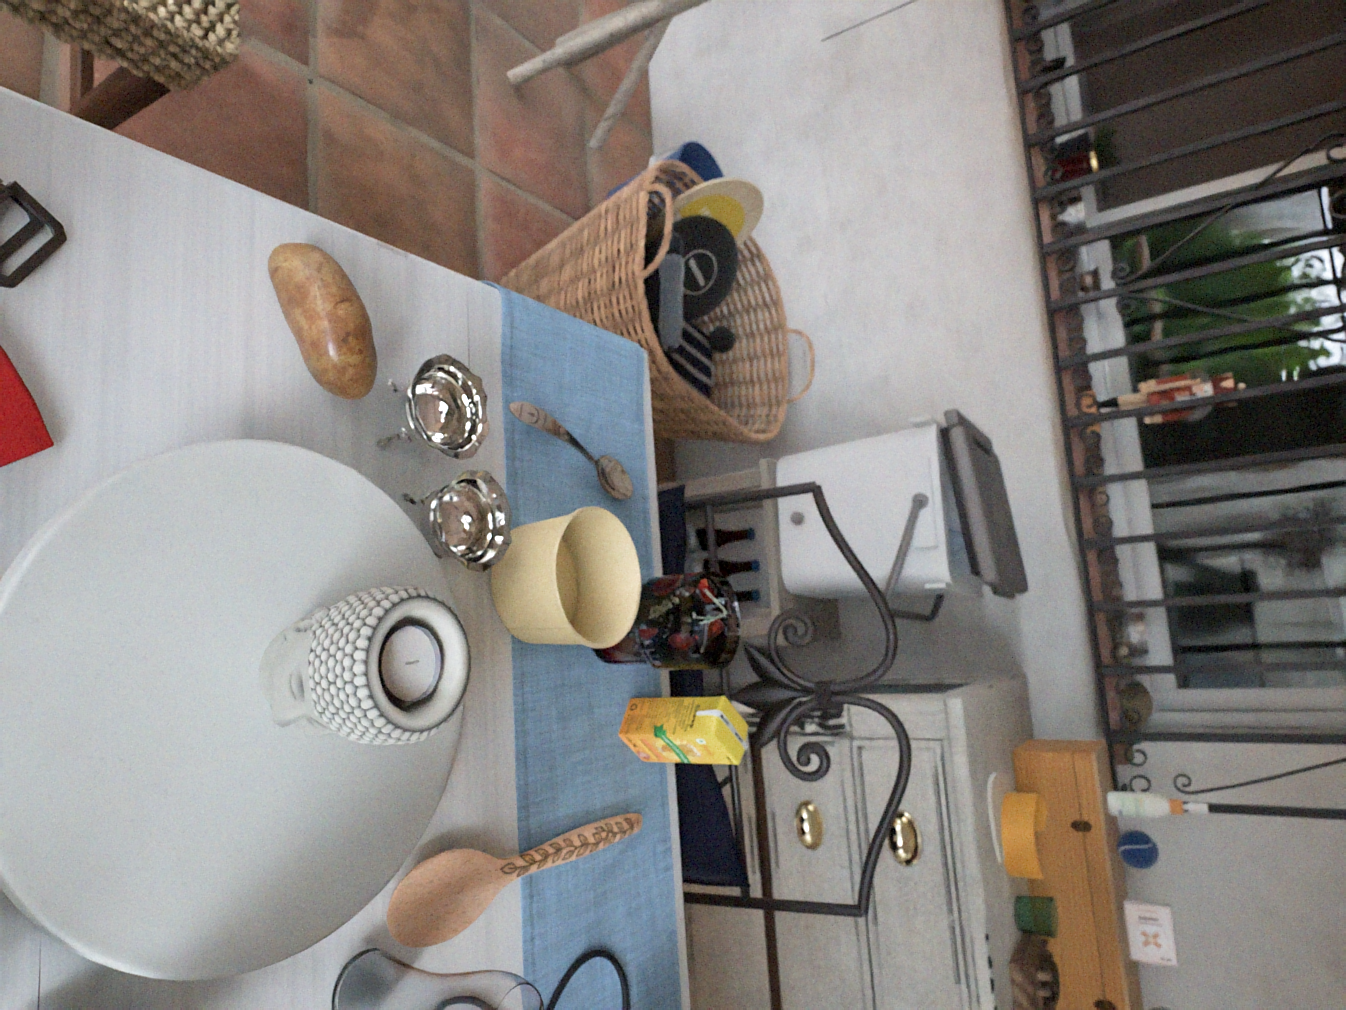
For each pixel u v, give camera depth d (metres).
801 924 1.528
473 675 0.676
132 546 0.419
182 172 0.532
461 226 1.869
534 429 0.775
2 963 0.405
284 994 0.516
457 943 0.627
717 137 2.500
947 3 2.164
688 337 1.915
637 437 0.912
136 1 0.845
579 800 0.757
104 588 0.406
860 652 2.132
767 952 1.561
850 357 2.217
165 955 0.406
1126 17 2.141
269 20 1.529
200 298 0.531
